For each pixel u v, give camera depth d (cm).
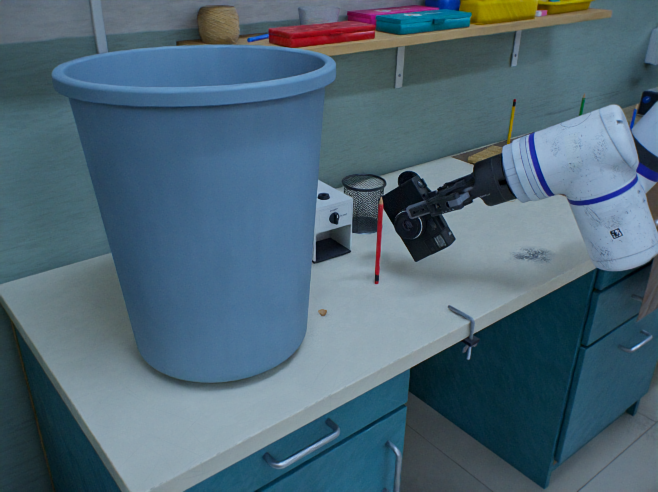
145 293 79.6
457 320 101.7
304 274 86.2
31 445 128.0
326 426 93.8
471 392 179.4
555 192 94.1
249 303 79.7
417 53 156.3
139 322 83.9
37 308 103.4
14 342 117.8
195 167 69.1
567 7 161.4
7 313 106.9
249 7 123.2
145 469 73.2
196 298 77.6
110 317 101.2
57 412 102.1
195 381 84.9
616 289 144.8
